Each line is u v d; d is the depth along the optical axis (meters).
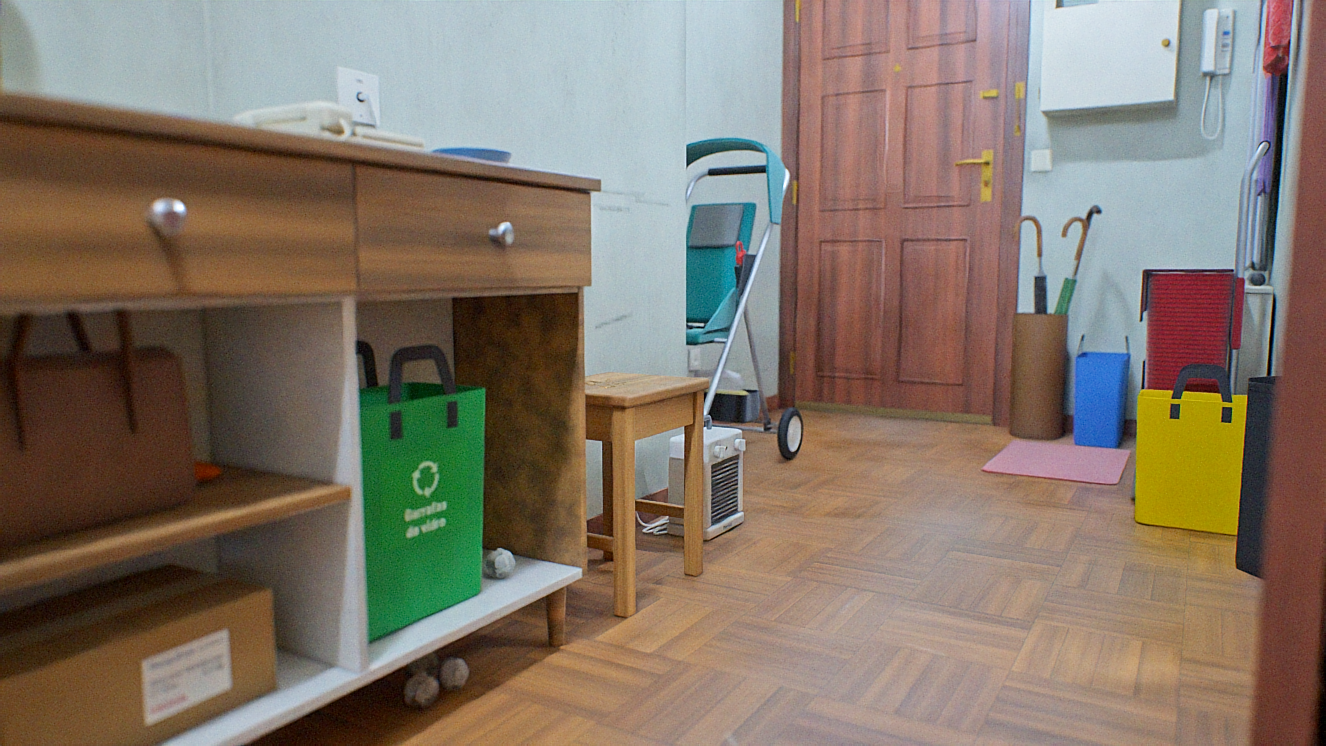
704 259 3.080
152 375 1.007
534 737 1.274
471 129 1.730
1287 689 0.683
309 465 1.173
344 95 1.463
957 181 3.798
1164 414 2.279
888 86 3.910
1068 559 2.056
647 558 2.064
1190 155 3.375
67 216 0.819
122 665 0.949
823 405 4.201
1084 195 3.568
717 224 3.077
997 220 3.740
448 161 1.205
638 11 2.199
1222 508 2.241
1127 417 3.569
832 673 1.476
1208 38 3.254
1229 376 2.421
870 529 2.294
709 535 2.191
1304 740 0.679
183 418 1.036
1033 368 3.491
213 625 1.039
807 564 2.022
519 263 1.359
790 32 4.093
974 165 3.764
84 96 1.137
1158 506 2.313
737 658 1.533
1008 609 1.754
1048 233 3.647
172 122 0.884
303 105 1.197
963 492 2.675
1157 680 1.450
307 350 1.152
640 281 2.276
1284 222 2.580
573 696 1.396
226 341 1.235
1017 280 3.711
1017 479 2.841
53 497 0.906
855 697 1.393
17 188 0.783
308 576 1.196
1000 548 2.138
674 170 2.388
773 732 1.287
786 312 4.237
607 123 2.114
